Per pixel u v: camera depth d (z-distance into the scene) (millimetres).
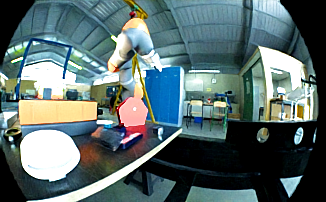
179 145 321
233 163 229
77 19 2495
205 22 2636
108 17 2831
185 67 5702
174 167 310
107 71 8089
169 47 4588
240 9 1366
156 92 3194
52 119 133
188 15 2557
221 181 240
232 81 4212
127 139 203
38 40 1584
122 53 484
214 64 4862
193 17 2603
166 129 349
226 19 2105
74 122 186
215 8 1867
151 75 3283
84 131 209
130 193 536
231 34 2658
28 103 76
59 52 4732
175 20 2928
